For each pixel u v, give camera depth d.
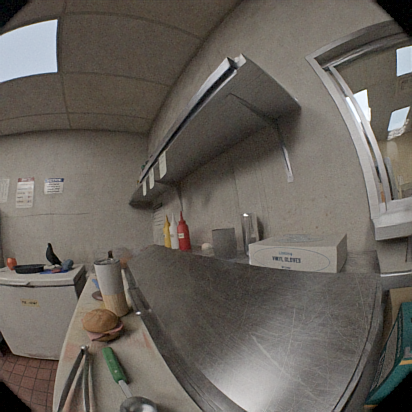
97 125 1.589
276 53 0.402
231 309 0.254
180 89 1.152
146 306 0.420
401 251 0.159
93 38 0.511
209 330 0.223
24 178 1.064
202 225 0.935
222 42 0.647
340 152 0.314
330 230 0.355
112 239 1.644
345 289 0.151
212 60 0.752
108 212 1.669
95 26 0.416
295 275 0.250
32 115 0.889
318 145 0.370
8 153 0.889
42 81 0.610
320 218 0.383
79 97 1.043
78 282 0.943
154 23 0.564
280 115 0.447
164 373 0.169
